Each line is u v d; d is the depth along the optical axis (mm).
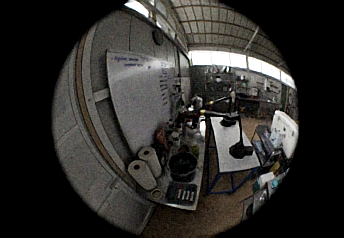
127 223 276
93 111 298
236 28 1201
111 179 393
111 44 320
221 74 3161
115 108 423
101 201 222
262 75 2341
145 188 508
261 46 1284
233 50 2568
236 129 1096
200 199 958
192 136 1168
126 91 497
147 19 468
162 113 1037
